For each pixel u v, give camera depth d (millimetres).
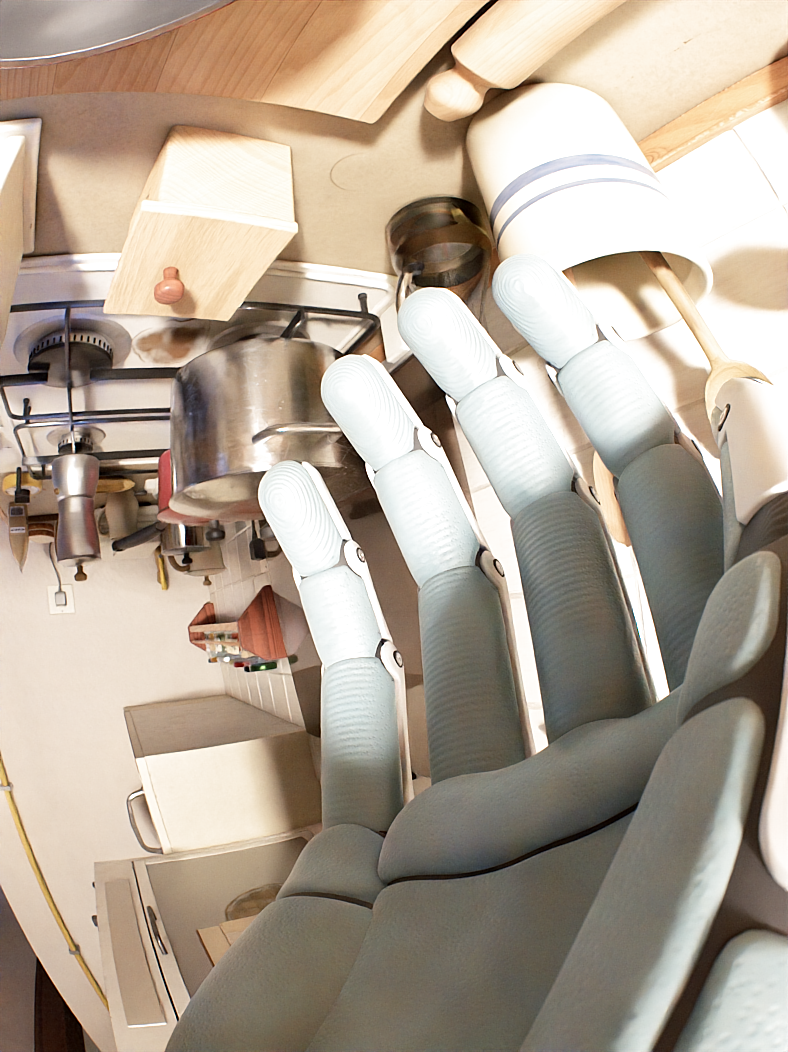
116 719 1316
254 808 856
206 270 290
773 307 253
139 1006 303
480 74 205
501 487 103
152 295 298
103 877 613
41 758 1156
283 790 892
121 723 1322
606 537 94
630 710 68
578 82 243
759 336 266
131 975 359
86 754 1238
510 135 253
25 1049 699
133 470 828
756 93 201
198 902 579
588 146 231
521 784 57
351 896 56
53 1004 1025
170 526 962
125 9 109
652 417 84
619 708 68
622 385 86
